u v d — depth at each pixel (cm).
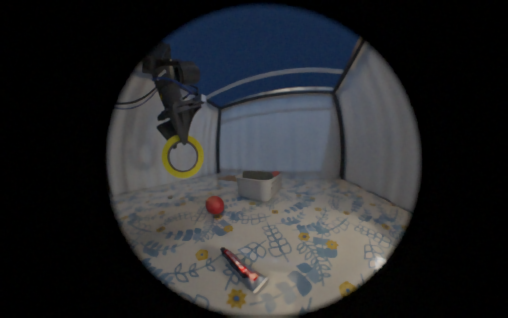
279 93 81.2
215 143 108.6
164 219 17.4
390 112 16.2
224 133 110.3
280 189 56.7
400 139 13.5
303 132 81.4
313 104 75.5
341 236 14.4
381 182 25.0
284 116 86.1
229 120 106.0
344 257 8.7
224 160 112.0
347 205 27.5
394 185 16.7
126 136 20.2
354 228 15.1
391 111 15.4
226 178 85.1
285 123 86.4
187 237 14.7
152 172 39.5
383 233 8.3
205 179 78.6
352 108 46.6
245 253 14.0
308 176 81.5
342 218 21.1
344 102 54.5
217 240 16.6
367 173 36.6
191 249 11.7
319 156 78.0
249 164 100.9
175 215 21.5
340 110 65.4
